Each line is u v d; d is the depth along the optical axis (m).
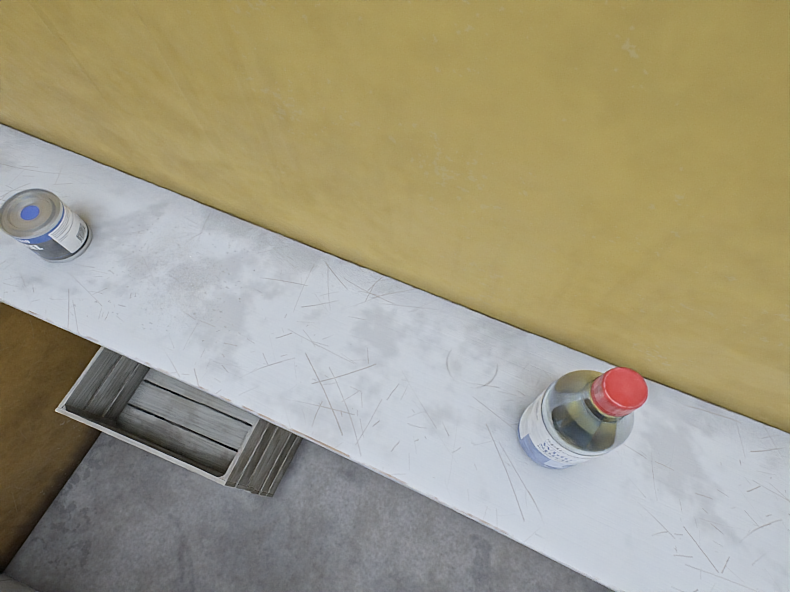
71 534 1.797
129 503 1.827
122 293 0.722
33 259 0.746
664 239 0.424
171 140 0.643
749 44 0.276
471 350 0.675
